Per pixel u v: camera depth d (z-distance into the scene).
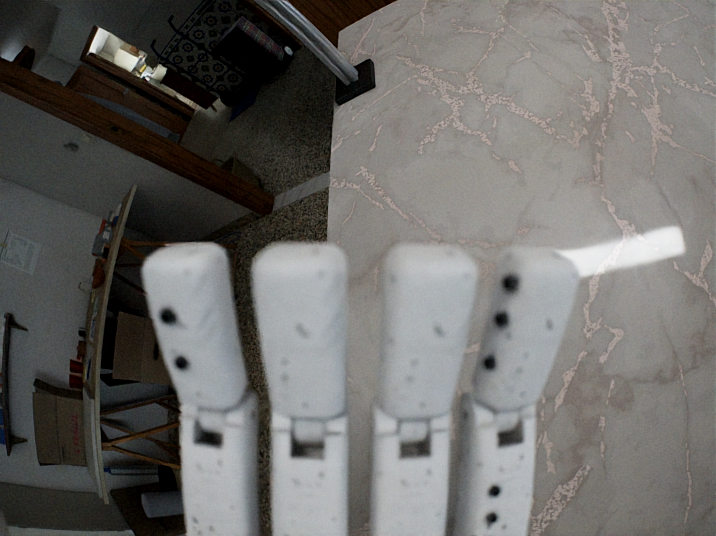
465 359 0.208
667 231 0.134
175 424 1.262
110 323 1.552
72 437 0.975
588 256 0.172
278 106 2.124
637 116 0.156
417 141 0.288
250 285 1.657
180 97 5.504
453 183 0.252
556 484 0.138
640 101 0.154
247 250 1.771
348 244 0.304
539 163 0.209
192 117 3.856
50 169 1.075
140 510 1.101
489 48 0.263
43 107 0.680
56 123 0.803
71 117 0.797
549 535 0.122
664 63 0.132
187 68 2.367
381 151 0.313
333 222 0.325
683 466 0.078
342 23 0.605
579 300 0.169
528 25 0.237
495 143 0.237
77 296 1.453
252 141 2.191
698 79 0.105
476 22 0.283
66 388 1.239
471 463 0.050
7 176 0.987
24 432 0.859
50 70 1.995
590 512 0.112
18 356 0.992
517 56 0.239
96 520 0.824
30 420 0.932
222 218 1.789
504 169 0.226
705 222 0.110
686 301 0.116
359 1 0.542
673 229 0.130
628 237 0.154
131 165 1.202
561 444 0.147
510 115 0.233
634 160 0.157
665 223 0.136
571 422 0.149
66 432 0.955
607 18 0.173
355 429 0.242
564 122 0.200
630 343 0.139
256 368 1.450
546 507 0.135
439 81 0.292
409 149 0.291
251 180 1.835
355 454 0.235
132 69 5.551
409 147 0.292
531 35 0.233
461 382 0.204
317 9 0.565
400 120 0.310
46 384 1.062
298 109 1.920
